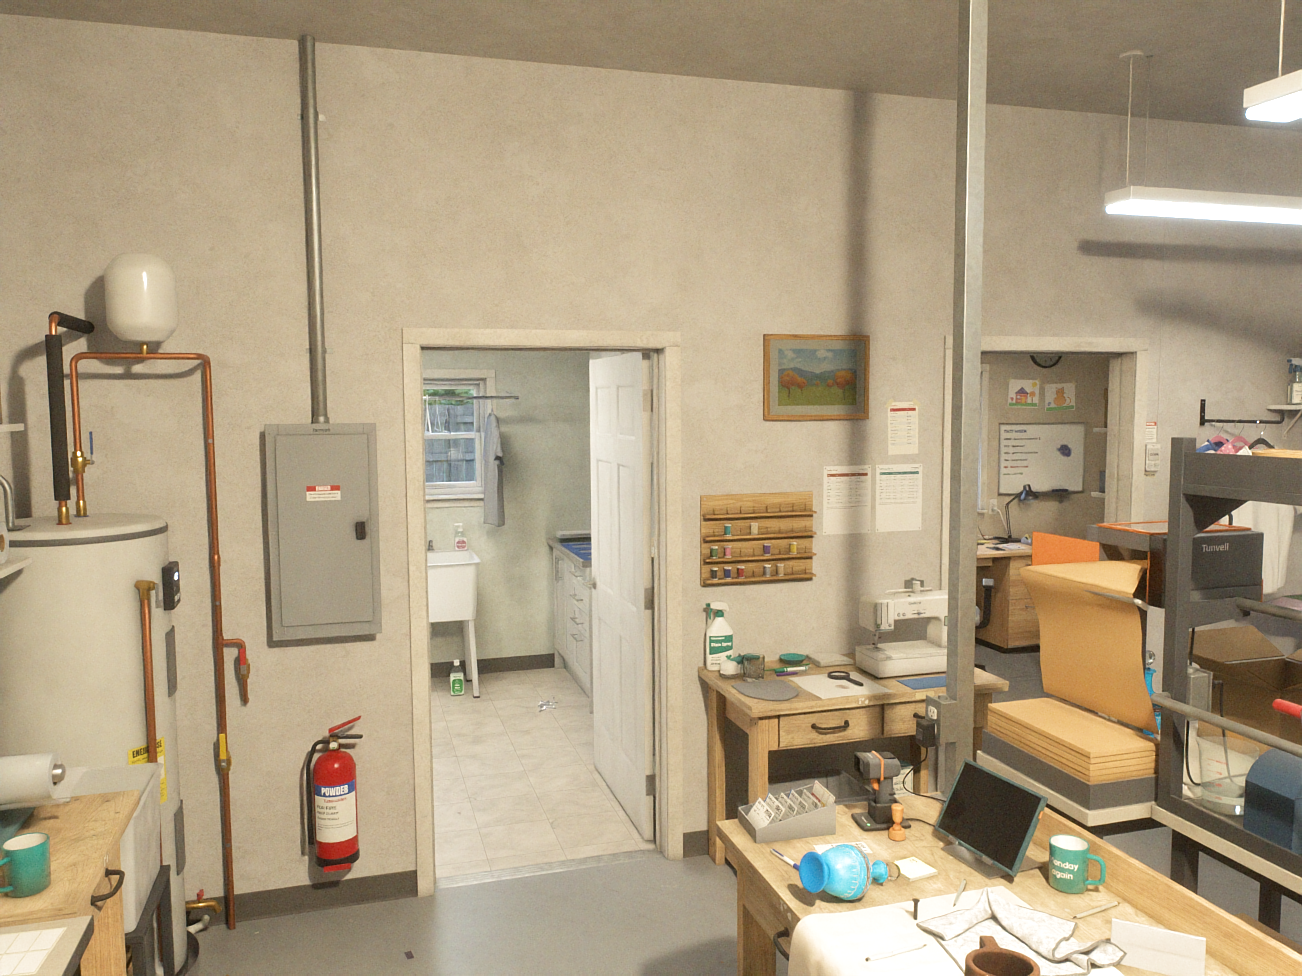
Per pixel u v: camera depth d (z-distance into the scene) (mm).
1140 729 2494
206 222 3329
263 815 3531
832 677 3749
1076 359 7922
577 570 6107
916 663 3783
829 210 3969
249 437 3420
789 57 3565
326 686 3558
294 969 3231
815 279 3975
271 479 3369
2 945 1716
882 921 1965
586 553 6037
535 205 3636
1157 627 4601
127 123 3239
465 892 3732
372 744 3620
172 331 3120
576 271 3698
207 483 3393
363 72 3432
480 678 6633
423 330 3542
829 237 3978
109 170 3235
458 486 6680
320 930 3470
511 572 6755
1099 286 4363
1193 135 4443
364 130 3448
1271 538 4309
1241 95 4050
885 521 4150
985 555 6978
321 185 3422
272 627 3490
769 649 4045
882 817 2393
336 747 3460
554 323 3690
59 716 2808
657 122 3741
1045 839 2270
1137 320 4435
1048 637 2602
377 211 3481
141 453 3327
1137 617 2267
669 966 3233
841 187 3976
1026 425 7820
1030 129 4203
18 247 3179
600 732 4841
